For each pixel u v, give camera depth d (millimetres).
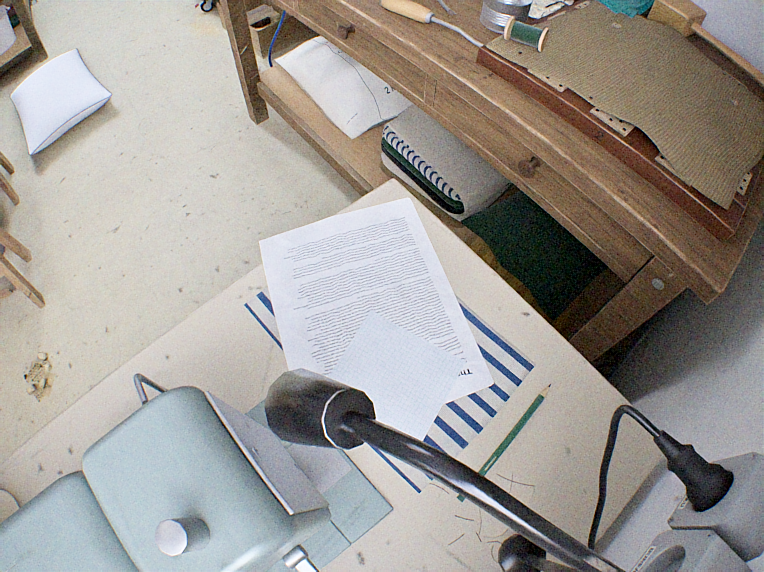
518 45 624
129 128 1657
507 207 1188
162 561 152
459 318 524
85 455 173
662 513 377
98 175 1517
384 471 430
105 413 421
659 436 280
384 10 707
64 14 2230
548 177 663
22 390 1058
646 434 466
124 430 181
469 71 629
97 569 146
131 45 1987
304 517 214
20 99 1492
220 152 1612
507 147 696
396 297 531
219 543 162
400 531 399
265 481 195
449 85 648
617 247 630
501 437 457
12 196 1377
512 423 466
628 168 557
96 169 1532
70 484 168
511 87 619
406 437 183
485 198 1182
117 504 162
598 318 742
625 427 469
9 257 1288
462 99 708
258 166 1588
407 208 600
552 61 612
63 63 1592
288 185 1552
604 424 470
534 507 420
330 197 1539
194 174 1549
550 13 702
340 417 206
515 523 162
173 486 172
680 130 562
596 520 344
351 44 855
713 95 624
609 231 625
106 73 1857
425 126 1262
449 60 640
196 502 170
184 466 177
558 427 466
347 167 1357
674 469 267
